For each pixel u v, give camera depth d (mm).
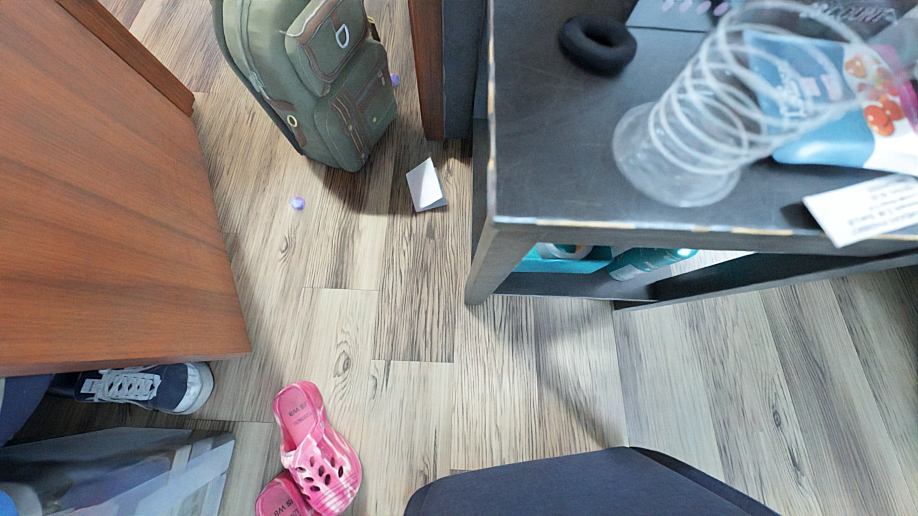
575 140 213
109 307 413
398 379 664
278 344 685
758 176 205
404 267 748
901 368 687
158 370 611
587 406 652
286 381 660
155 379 602
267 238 768
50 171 417
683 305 727
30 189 383
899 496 606
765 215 196
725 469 617
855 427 646
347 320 704
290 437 593
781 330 711
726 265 431
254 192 811
